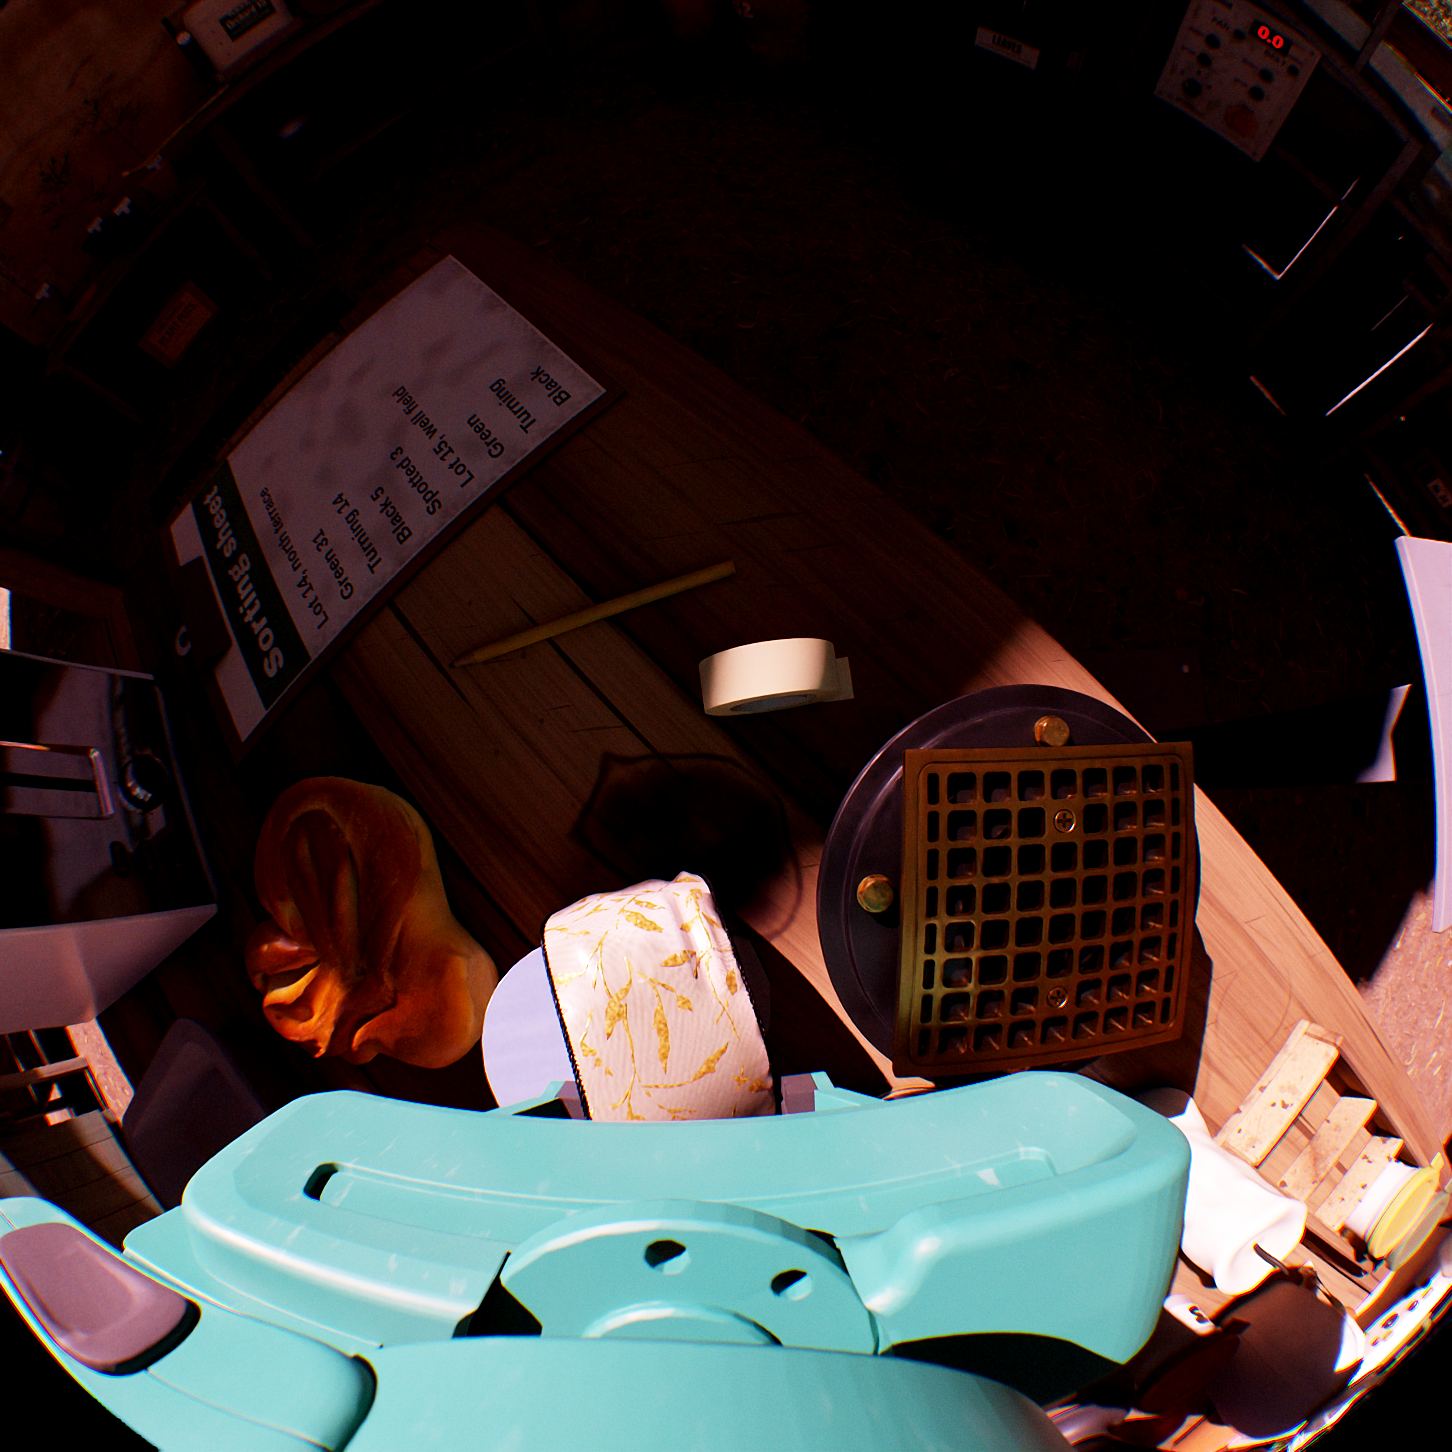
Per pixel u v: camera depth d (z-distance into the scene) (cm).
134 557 139.3
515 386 29.7
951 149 122.3
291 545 29.1
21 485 107.9
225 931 25.0
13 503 106.7
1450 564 27.4
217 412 69.7
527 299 31.9
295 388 32.1
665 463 28.3
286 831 21.2
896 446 121.2
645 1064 14.3
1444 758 24.6
